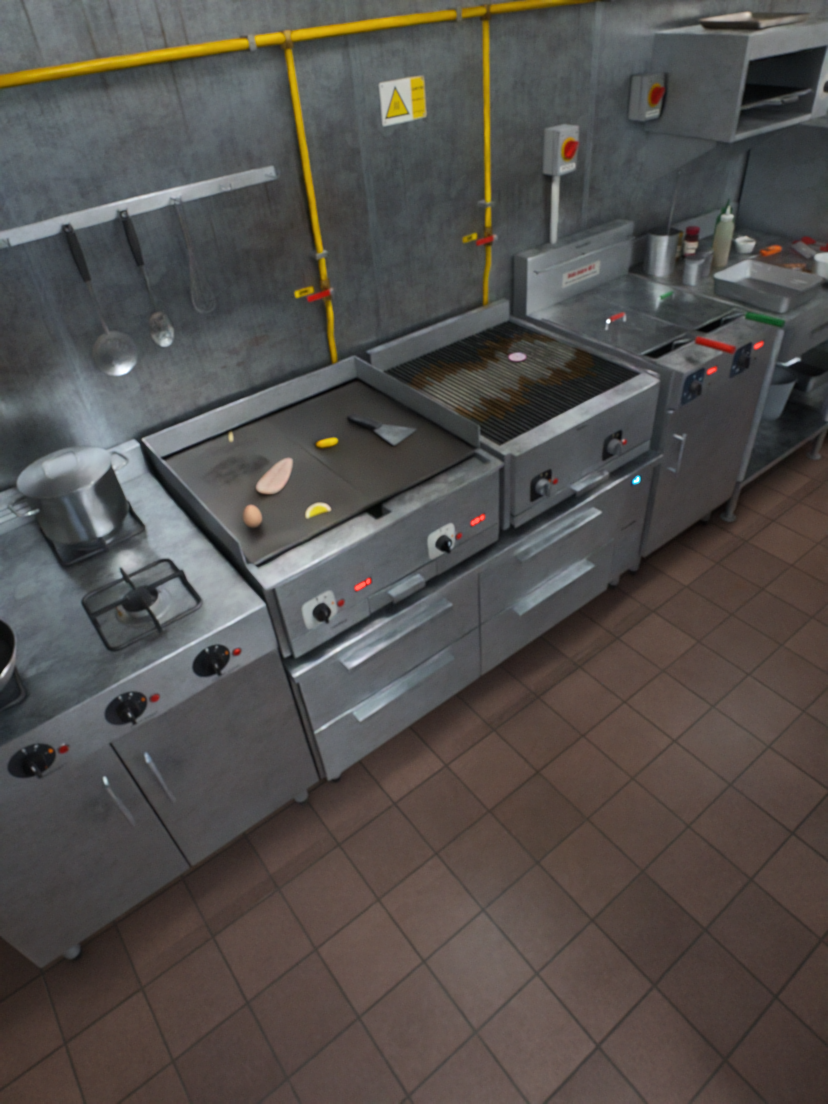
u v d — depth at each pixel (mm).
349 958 1749
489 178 2140
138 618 1476
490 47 1964
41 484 1555
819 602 2548
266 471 1837
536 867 1891
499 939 1758
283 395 2081
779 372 3145
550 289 2498
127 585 1565
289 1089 1545
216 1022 1658
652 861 1881
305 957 1759
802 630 2453
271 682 1638
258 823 2047
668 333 2292
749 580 2660
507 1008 1639
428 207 2104
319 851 1969
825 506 2962
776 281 2540
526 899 1829
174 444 1940
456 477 1785
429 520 1719
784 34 2178
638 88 2335
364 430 1960
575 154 2264
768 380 2513
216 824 1776
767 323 2200
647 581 2696
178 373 1878
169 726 1503
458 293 2343
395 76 1837
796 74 2462
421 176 2036
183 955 1780
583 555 2271
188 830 1718
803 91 2402
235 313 1893
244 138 1683
